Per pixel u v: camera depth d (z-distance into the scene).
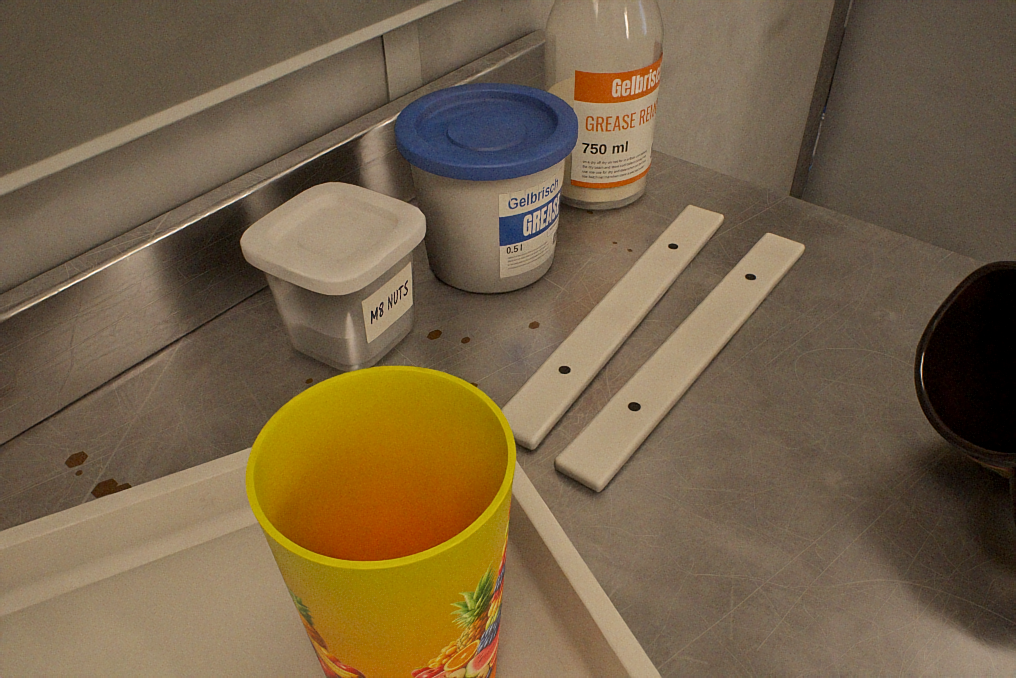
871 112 1.297
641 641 0.347
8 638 0.348
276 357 0.485
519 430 0.427
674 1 0.837
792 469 0.415
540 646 0.342
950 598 0.359
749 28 1.003
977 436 0.407
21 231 0.422
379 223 0.465
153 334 0.481
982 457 0.364
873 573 0.369
